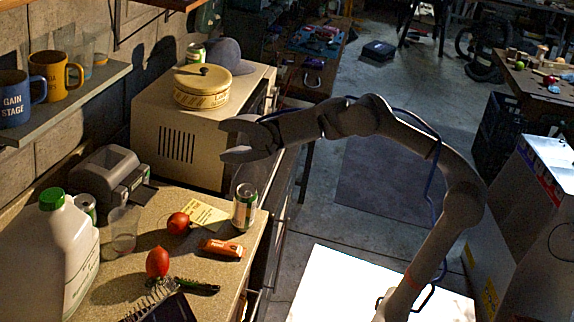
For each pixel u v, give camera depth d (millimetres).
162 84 1437
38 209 853
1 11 826
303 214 2488
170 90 1410
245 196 1142
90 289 943
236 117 868
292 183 1742
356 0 6688
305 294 1008
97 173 1108
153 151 1362
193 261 1059
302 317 951
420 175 3029
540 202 2000
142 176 1192
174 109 1310
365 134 786
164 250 1003
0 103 810
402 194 2803
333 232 2399
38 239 814
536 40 6975
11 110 825
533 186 1972
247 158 832
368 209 2616
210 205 1246
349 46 5205
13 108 826
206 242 1099
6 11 901
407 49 5474
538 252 1810
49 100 938
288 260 2169
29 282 825
